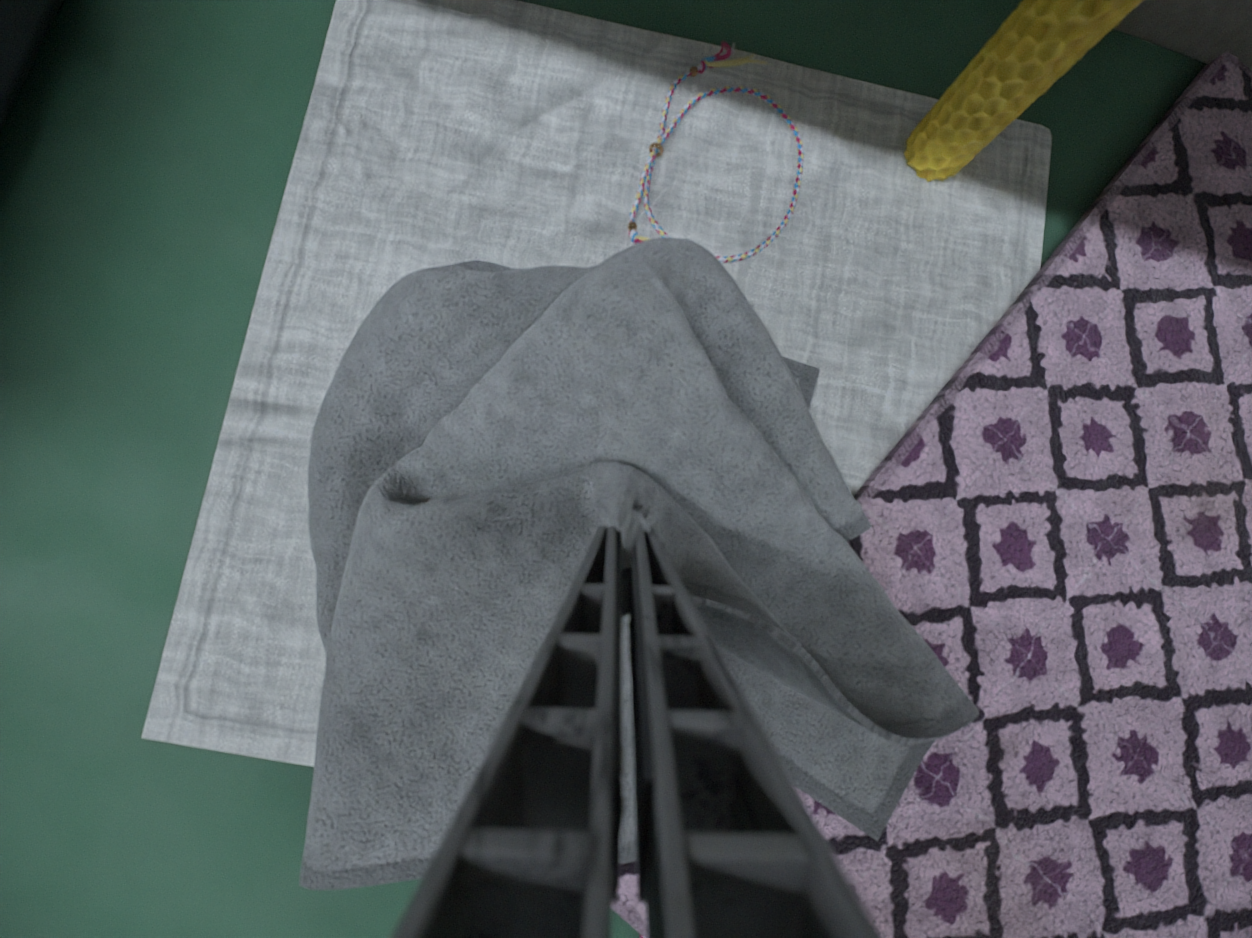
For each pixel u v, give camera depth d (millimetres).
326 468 129
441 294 121
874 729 105
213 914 129
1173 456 154
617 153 154
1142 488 153
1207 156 164
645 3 160
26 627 132
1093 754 144
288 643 135
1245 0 176
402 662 125
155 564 136
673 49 158
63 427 137
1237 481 154
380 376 128
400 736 123
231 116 148
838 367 153
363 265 146
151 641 134
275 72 150
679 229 153
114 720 132
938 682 121
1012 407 151
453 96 152
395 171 149
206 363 141
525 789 54
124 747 131
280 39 151
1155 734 146
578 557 130
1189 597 150
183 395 140
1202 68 173
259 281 144
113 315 141
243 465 139
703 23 161
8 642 131
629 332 114
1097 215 160
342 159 148
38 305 140
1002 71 124
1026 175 163
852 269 156
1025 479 149
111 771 130
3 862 127
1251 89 169
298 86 150
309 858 113
